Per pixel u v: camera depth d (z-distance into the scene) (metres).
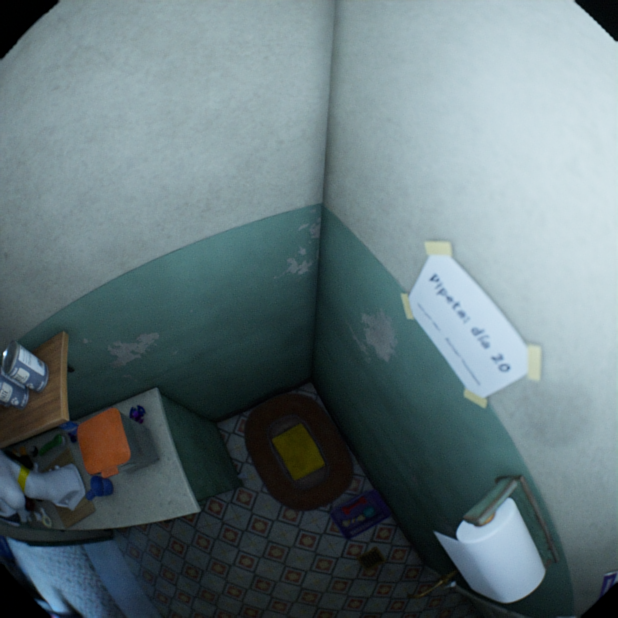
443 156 0.225
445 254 0.287
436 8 0.091
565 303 0.158
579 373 0.152
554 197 0.133
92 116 0.169
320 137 0.401
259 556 0.929
